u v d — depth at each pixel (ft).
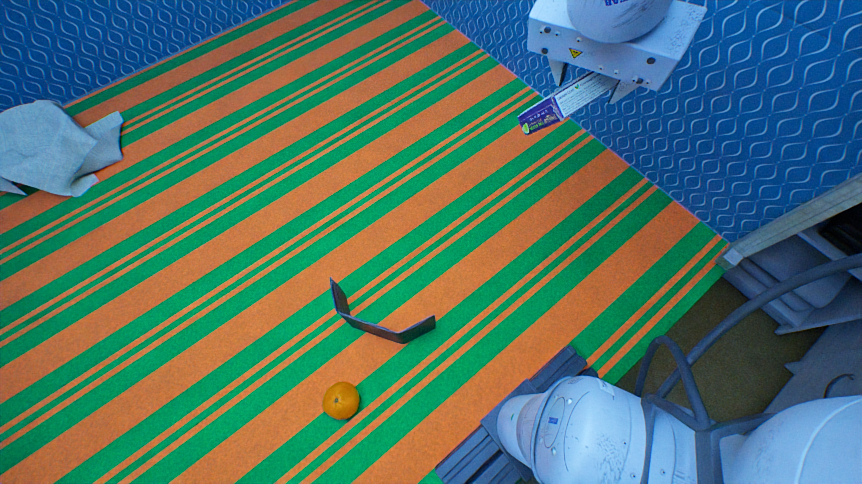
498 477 1.715
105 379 2.034
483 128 2.744
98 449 1.889
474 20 2.975
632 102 2.279
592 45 0.972
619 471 0.767
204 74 3.037
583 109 2.618
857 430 0.324
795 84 1.602
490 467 1.713
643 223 2.386
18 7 2.390
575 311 2.150
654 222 2.388
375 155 2.655
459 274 2.259
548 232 2.370
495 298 2.191
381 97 2.895
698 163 2.169
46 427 1.937
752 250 2.118
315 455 1.862
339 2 3.409
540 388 1.875
